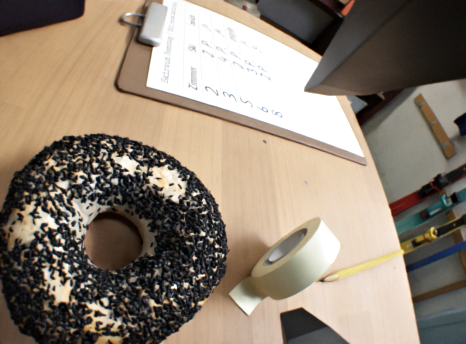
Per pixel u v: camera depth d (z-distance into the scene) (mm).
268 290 143
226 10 389
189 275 112
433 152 1566
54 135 143
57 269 83
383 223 293
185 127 207
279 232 200
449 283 1207
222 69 272
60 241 89
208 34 301
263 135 254
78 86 171
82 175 108
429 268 1365
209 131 218
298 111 309
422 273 1397
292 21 1991
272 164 238
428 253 1408
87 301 84
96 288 90
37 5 153
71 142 114
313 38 2122
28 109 139
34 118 140
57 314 75
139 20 249
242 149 228
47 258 82
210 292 120
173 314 100
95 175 114
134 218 131
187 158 192
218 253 129
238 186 203
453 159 1409
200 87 236
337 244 145
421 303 1321
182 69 237
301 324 86
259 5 1874
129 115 184
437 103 1591
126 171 124
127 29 235
